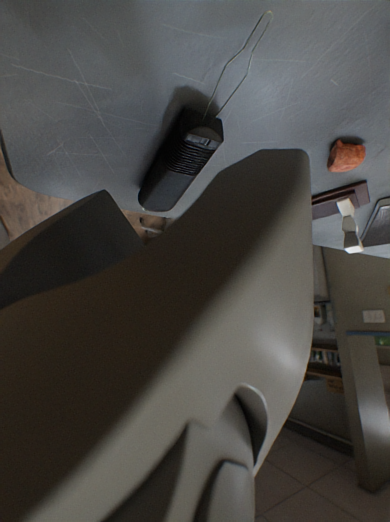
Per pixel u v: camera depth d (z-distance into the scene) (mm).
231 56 128
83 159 204
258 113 165
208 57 128
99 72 133
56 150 192
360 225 393
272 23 114
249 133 183
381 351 7337
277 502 2167
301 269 58
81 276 97
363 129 183
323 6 108
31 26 111
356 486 2329
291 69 136
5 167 1586
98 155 200
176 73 135
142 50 123
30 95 145
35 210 2208
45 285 81
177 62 129
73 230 94
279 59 130
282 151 77
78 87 141
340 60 132
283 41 122
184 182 204
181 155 171
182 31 116
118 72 133
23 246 77
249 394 70
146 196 230
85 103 152
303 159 69
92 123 167
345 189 264
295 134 186
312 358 3274
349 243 271
